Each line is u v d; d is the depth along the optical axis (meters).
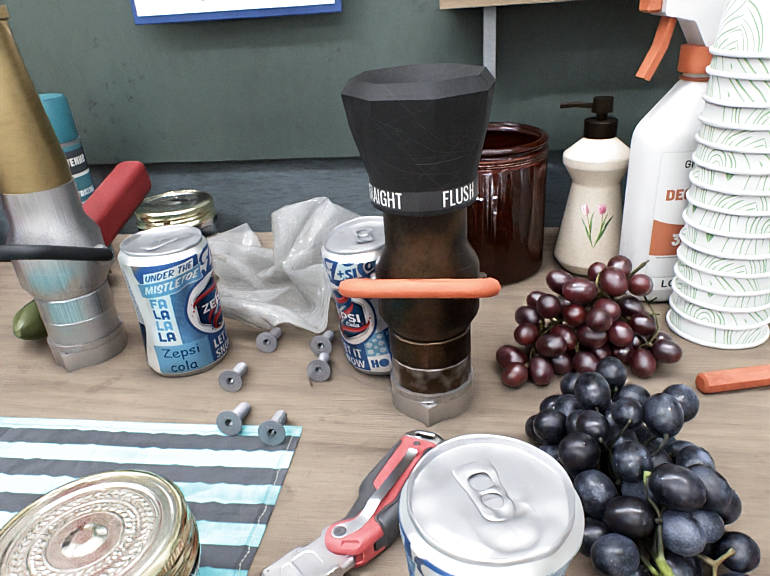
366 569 0.341
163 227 0.528
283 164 0.784
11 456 0.444
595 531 0.309
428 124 0.341
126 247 0.500
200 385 0.511
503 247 0.616
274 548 0.358
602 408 0.372
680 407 0.333
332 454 0.425
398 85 0.338
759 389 0.459
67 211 0.501
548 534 0.219
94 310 0.536
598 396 0.369
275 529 0.370
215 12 0.658
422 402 0.443
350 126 0.377
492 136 0.685
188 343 0.509
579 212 0.621
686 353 0.507
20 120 0.464
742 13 0.416
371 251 0.450
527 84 0.685
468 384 0.452
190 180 0.810
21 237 0.493
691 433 0.421
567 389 0.419
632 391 0.404
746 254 0.471
